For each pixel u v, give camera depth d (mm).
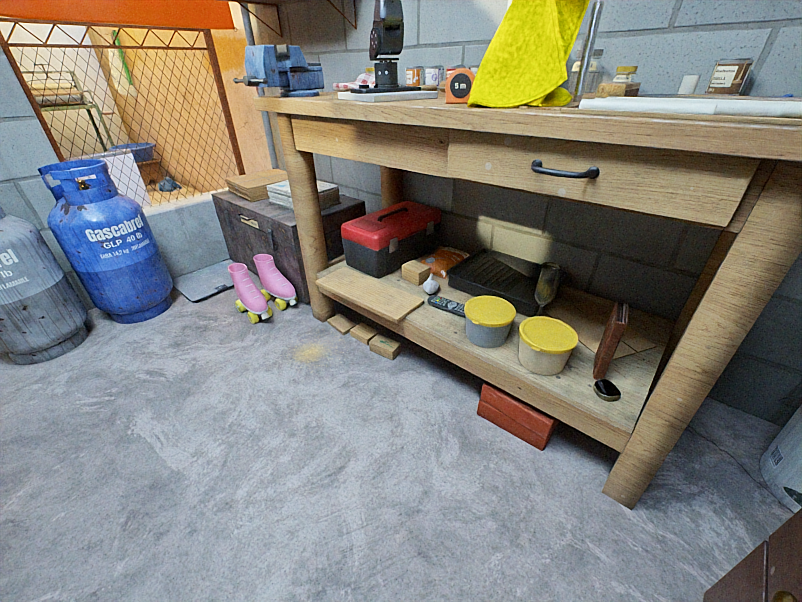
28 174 1382
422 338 1155
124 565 805
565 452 1021
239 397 1214
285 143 1194
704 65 873
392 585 765
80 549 833
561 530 850
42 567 804
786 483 880
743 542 822
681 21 867
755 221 519
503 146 701
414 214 1465
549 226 1293
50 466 1012
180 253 1896
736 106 502
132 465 1010
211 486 955
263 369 1326
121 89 3445
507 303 1049
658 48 913
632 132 539
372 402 1186
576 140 593
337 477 970
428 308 1208
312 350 1411
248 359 1374
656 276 1133
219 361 1367
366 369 1317
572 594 747
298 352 1403
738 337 591
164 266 1618
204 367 1341
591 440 1052
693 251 1043
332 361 1356
